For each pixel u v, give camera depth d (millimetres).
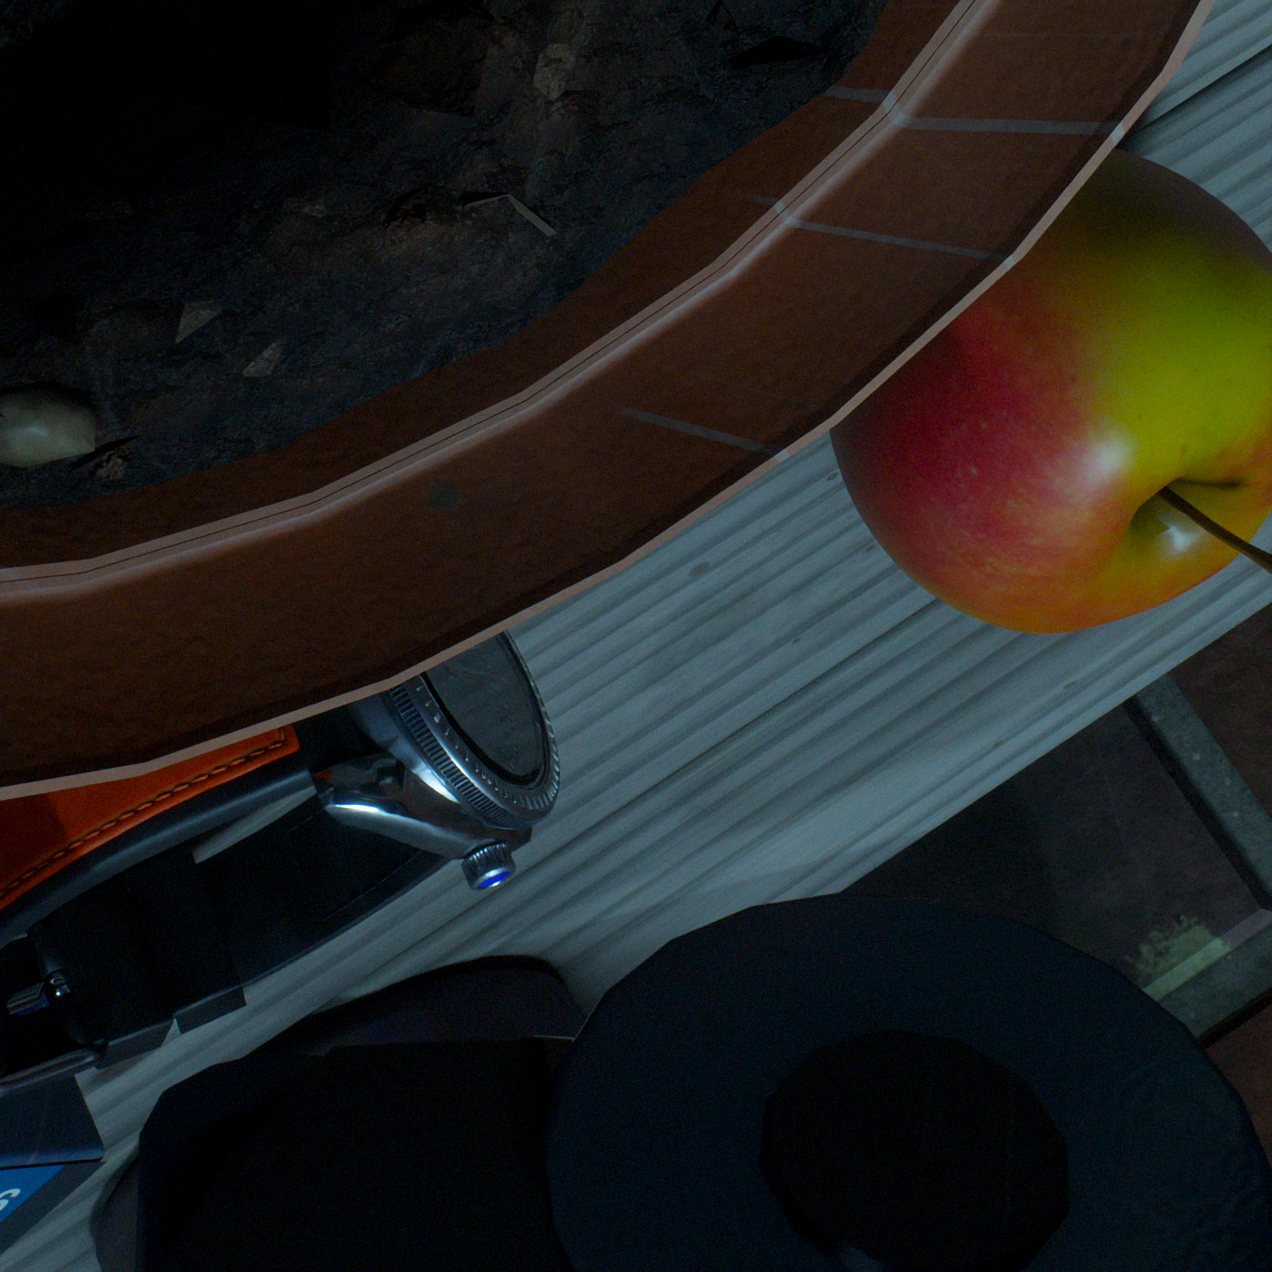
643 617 414
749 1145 80
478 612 177
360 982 464
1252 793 576
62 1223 468
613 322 182
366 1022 461
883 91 179
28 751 161
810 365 181
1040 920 566
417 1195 78
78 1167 406
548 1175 78
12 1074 360
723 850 504
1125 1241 79
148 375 165
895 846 555
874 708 492
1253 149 407
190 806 313
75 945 372
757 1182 79
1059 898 570
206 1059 449
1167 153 393
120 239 155
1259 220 426
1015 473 325
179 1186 85
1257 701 581
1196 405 327
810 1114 81
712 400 182
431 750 320
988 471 326
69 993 370
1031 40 175
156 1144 85
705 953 86
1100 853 572
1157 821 573
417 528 179
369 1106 81
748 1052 83
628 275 183
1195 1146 82
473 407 181
